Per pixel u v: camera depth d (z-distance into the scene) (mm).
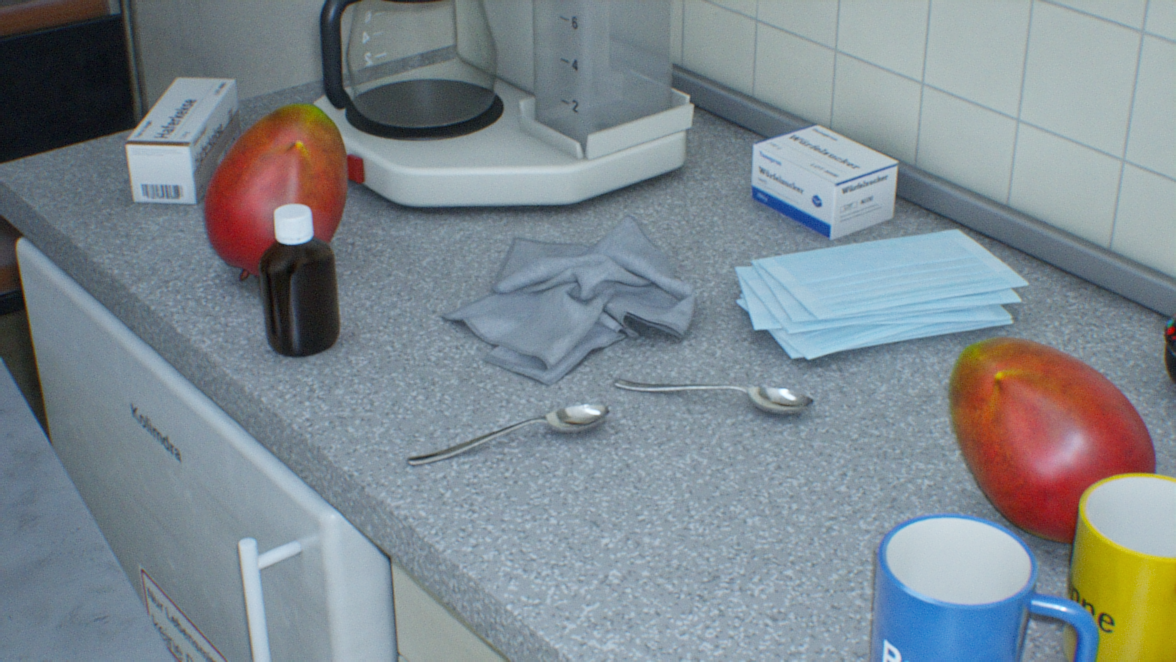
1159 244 1298
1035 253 1377
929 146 1454
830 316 1234
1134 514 958
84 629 1278
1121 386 1212
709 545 1054
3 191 1528
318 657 1266
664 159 1501
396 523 1089
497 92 1584
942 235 1357
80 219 1455
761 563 1038
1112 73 1284
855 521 1074
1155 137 1271
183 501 1398
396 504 1093
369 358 1251
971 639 859
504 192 1447
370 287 1346
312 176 1293
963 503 1090
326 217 1307
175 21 2614
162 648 1259
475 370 1236
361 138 1493
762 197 1470
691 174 1527
